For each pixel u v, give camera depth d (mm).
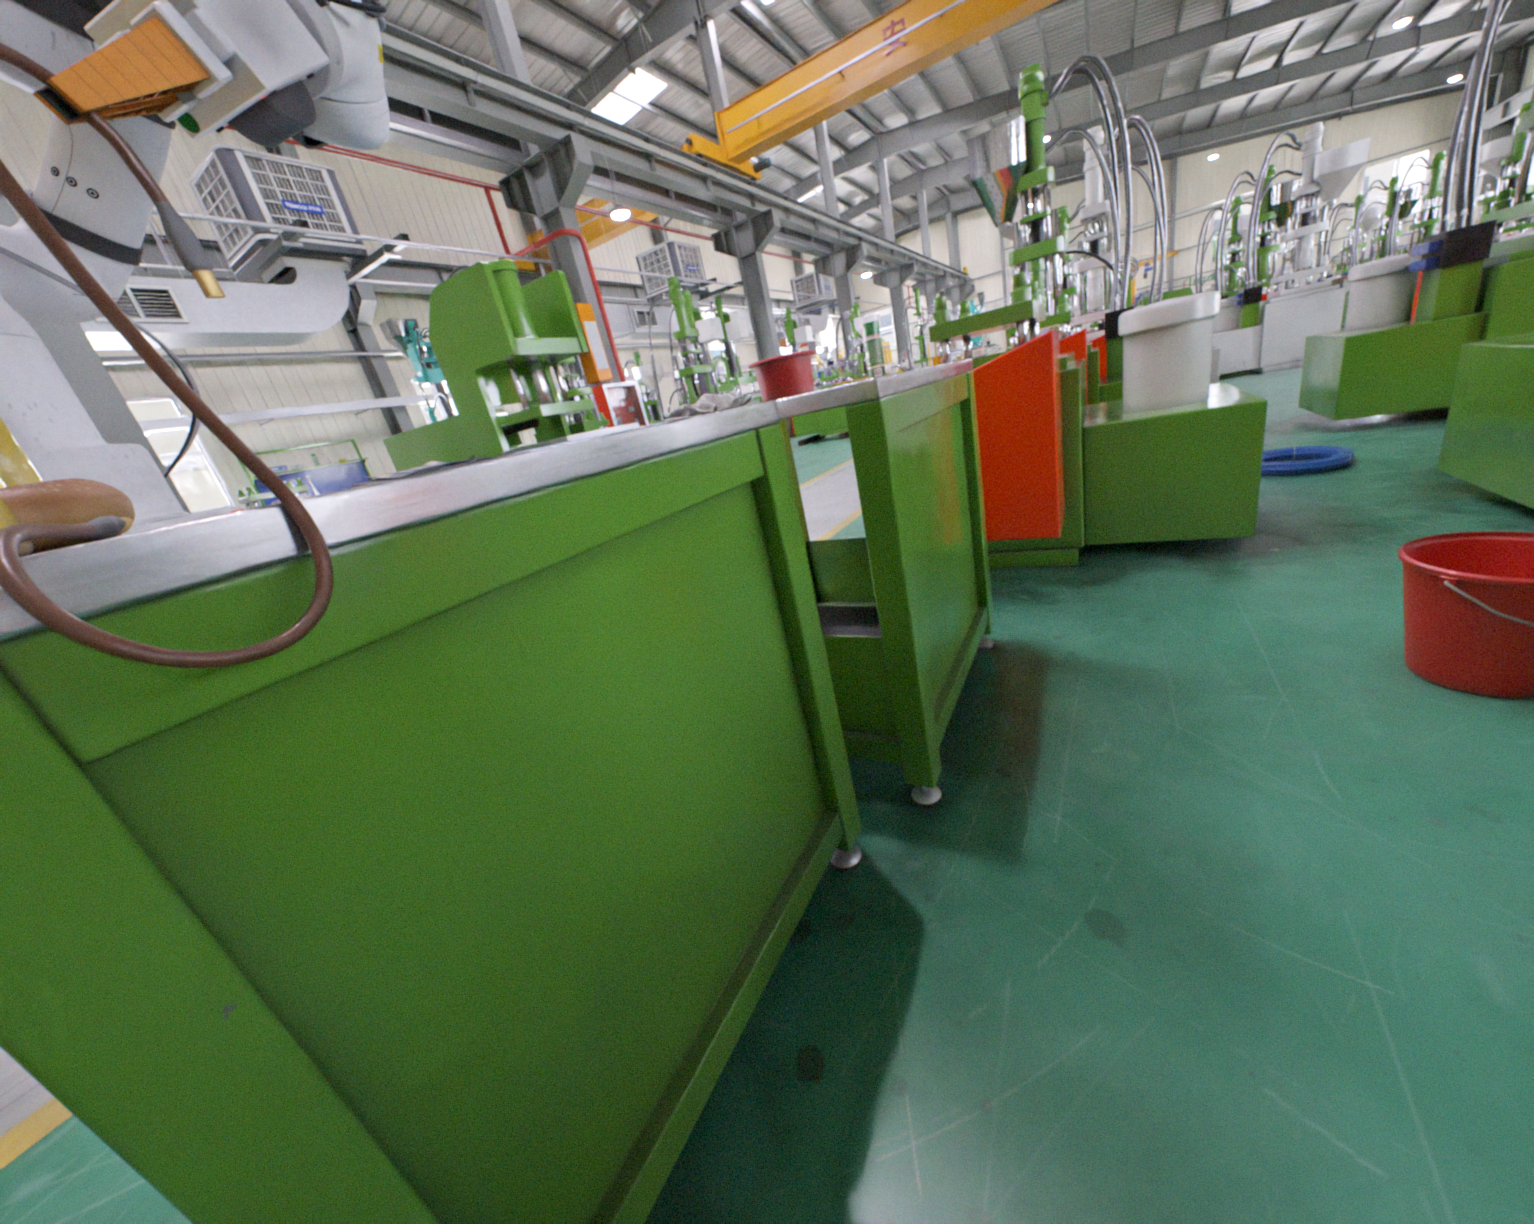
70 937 227
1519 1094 539
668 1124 546
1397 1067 575
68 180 505
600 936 501
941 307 2030
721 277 20804
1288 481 2408
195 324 5501
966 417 1351
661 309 11337
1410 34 15268
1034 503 1745
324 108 440
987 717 1279
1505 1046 573
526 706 438
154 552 248
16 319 469
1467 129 2449
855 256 14930
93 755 236
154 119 502
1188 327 1759
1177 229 23625
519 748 432
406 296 11361
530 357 3581
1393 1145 525
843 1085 662
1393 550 1624
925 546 1078
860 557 1682
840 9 11709
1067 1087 616
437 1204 377
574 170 6794
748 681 712
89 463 482
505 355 3400
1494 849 762
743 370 22049
